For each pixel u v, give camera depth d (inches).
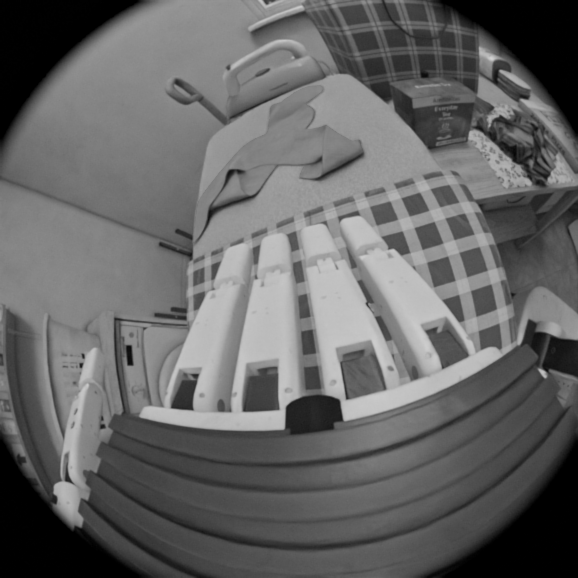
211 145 14.61
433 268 5.98
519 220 17.85
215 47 11.11
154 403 23.79
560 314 9.33
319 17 5.17
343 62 10.42
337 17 4.14
